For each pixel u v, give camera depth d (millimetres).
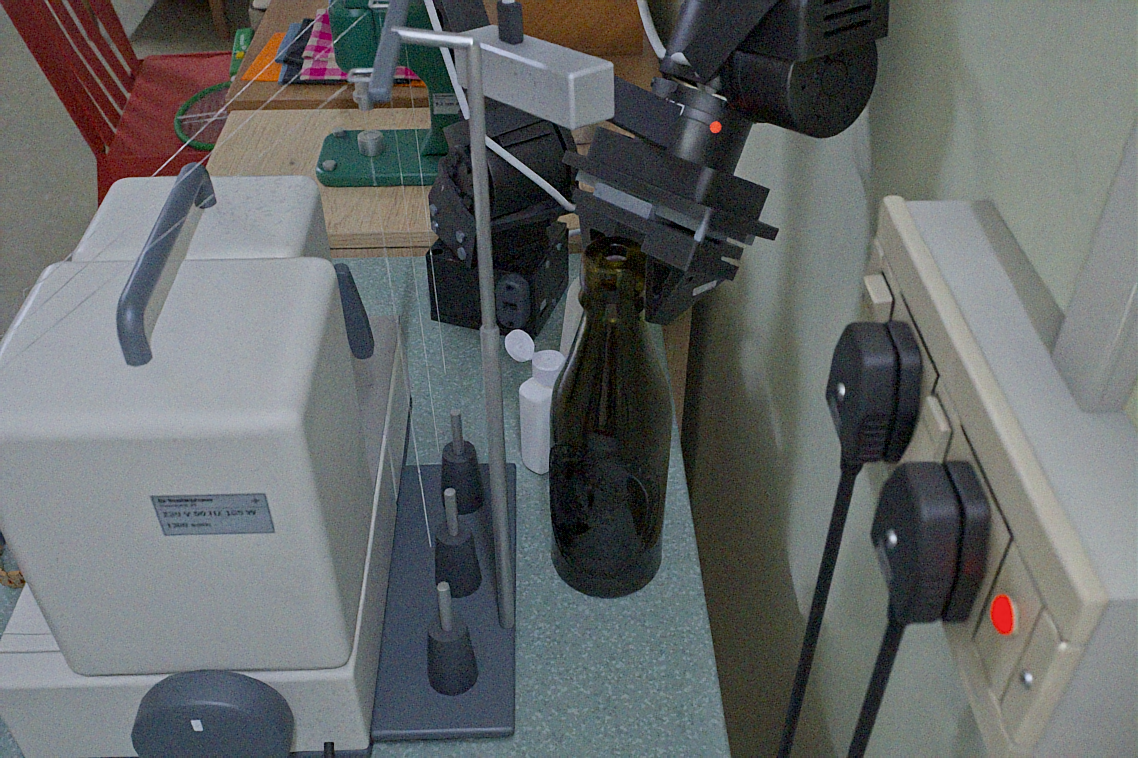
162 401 452
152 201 575
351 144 1132
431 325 937
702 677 665
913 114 503
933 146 479
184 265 529
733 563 1013
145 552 492
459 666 610
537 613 702
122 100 1980
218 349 479
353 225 1041
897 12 523
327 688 564
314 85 1299
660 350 910
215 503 473
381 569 663
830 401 416
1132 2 317
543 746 629
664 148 561
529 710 647
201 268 527
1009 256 389
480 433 832
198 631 530
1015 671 312
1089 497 298
